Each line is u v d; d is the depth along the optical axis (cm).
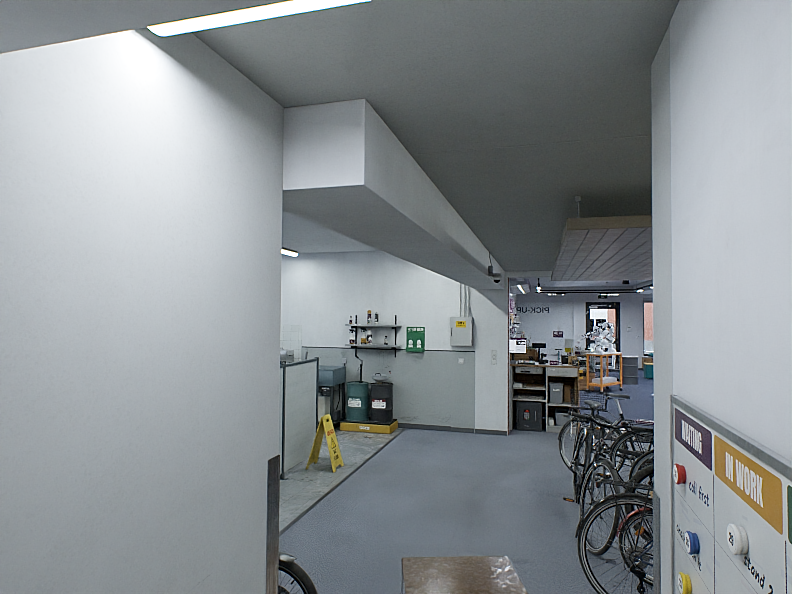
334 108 157.0
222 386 130.3
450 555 373.0
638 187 257.9
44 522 83.5
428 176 240.5
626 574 347.5
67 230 87.6
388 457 627.7
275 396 156.4
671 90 111.7
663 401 119.1
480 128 178.2
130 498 101.1
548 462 611.6
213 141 126.8
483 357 760.4
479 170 229.9
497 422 751.7
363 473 563.8
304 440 594.0
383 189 172.4
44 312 83.6
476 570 265.2
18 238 79.4
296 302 848.8
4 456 77.3
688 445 95.5
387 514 448.6
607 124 173.6
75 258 89.1
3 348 77.2
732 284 76.3
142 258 104.1
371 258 814.5
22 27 66.6
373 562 361.6
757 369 67.5
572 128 177.5
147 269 105.5
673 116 110.0
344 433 752.3
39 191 82.7
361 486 521.1
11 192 78.3
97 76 93.6
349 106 155.6
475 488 517.7
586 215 330.7
